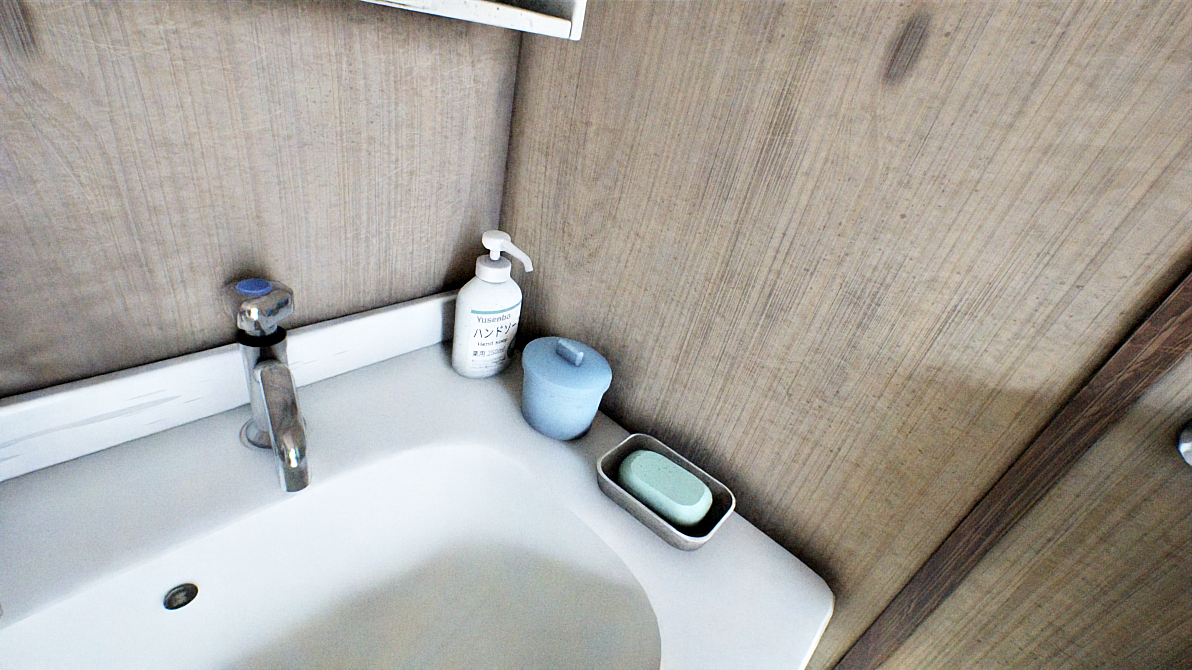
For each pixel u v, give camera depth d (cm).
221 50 35.8
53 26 30.1
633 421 56.8
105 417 40.0
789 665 38.1
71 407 38.1
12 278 34.0
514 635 50.0
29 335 36.0
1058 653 36.2
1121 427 30.7
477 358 56.4
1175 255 27.4
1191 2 24.9
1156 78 26.2
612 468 50.2
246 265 43.7
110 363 40.1
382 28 42.3
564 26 39.4
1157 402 29.4
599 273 53.9
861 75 34.0
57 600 32.5
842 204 36.9
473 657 48.3
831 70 35.0
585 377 49.7
